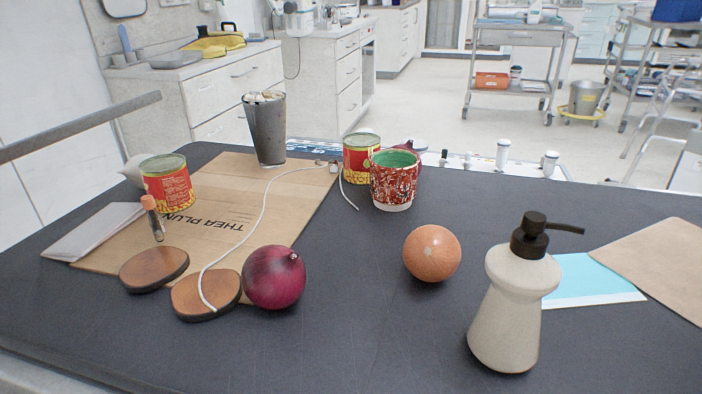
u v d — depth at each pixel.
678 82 2.143
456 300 0.484
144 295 0.500
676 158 2.896
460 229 0.618
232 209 0.675
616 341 0.425
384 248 0.579
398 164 0.697
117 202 0.688
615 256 0.549
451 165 0.996
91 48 1.546
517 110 3.954
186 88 1.541
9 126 1.298
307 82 2.877
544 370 0.396
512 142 3.214
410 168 0.623
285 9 2.231
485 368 0.400
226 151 0.911
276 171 0.803
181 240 0.598
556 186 0.737
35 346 0.438
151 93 0.886
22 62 1.309
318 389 0.384
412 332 0.442
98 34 1.550
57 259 0.567
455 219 0.644
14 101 1.302
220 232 0.615
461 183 0.752
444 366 0.403
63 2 1.412
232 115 1.870
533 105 4.095
